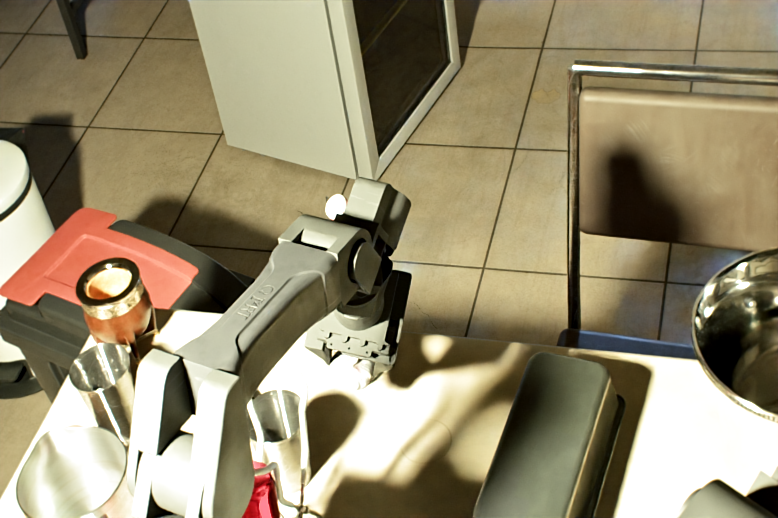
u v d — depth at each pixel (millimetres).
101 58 3578
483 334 2588
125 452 1273
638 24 3278
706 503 789
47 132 3358
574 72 1695
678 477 1349
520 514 1264
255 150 3121
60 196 3151
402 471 1411
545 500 1271
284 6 2748
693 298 2568
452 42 3168
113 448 1316
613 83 3118
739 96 1642
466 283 2702
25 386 2677
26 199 2501
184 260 2128
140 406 1016
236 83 2998
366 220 1211
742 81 1622
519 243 2765
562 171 2914
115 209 3079
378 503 1385
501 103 3135
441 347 1535
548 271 2689
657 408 1418
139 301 1548
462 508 1363
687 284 2598
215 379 988
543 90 3145
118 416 1477
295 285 1093
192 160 3172
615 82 3120
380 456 1431
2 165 2511
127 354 1473
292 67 2857
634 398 1433
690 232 1756
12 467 2539
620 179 1749
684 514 789
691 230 1753
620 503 1337
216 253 2903
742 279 1266
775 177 1669
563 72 3184
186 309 2075
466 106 3150
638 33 3250
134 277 1543
